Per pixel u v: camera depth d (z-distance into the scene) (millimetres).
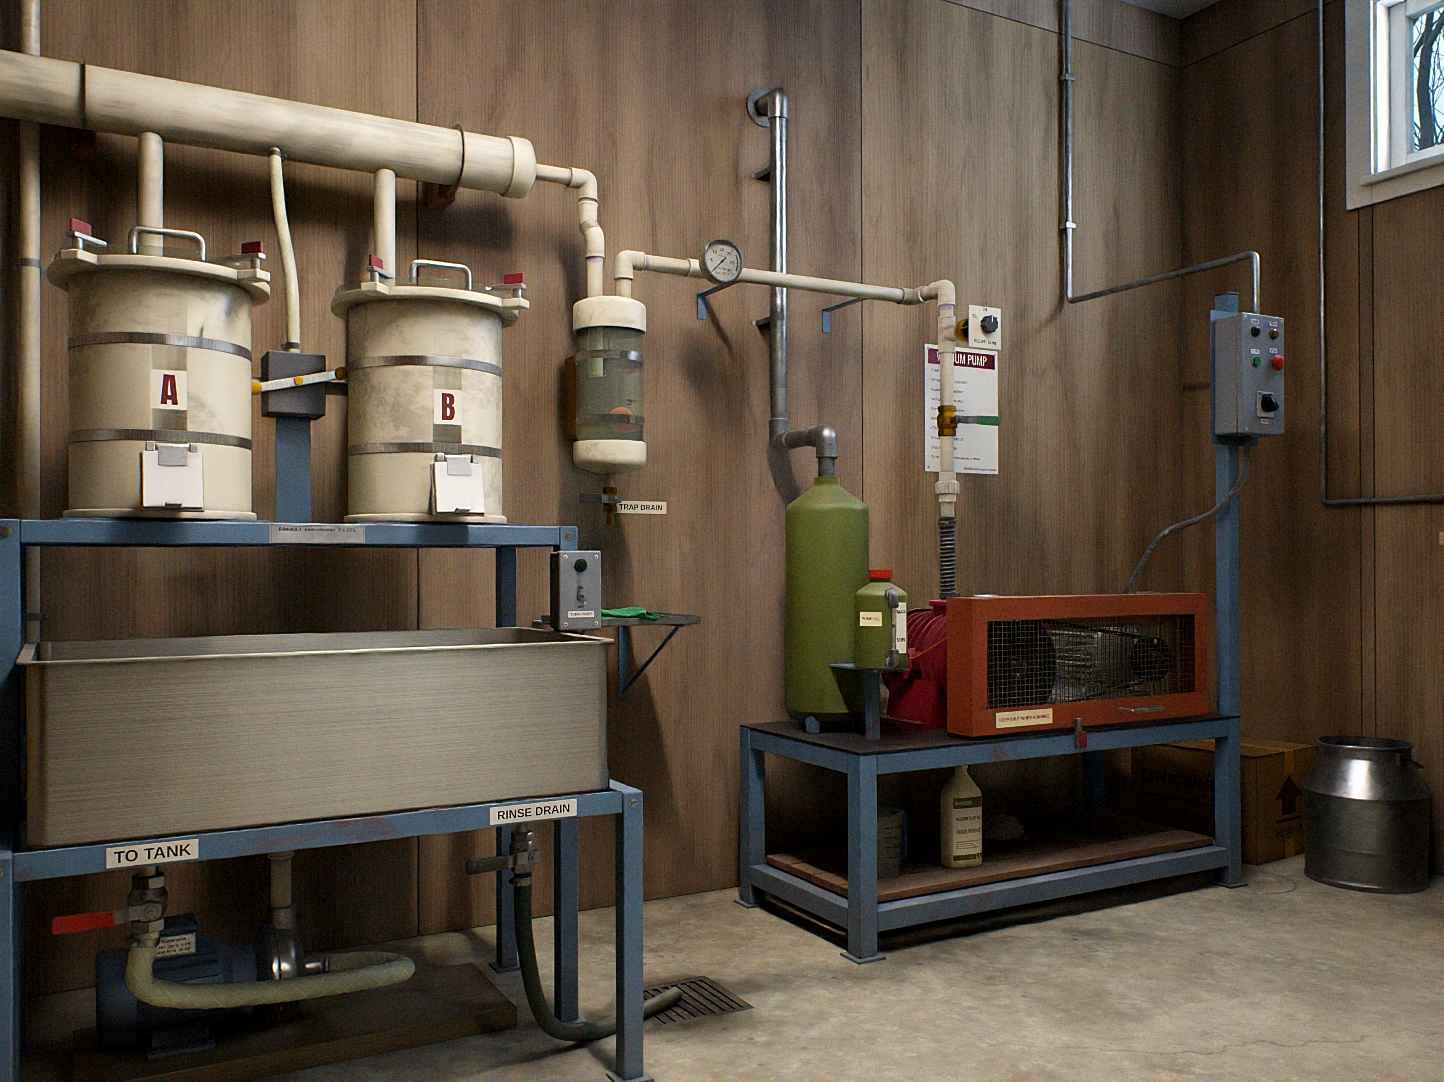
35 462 2233
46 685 1514
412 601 2640
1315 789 3068
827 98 3188
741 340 3054
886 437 3275
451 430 2058
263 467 2490
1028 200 3535
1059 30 3600
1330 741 3197
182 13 2421
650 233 2930
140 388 1828
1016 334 3508
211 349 1885
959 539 3398
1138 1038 2066
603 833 2859
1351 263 3349
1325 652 3418
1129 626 2858
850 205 3222
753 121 3075
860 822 2467
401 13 2637
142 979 1644
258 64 2491
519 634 2263
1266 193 3586
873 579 2613
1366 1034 2081
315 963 2067
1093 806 3422
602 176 2869
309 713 1668
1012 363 3500
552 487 2801
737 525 3044
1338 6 3383
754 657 3066
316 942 2536
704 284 3002
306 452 2149
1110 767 3684
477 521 2081
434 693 1754
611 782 1983
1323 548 3424
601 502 2591
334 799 1684
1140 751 3533
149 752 1570
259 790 1636
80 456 1847
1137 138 3760
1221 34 3726
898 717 2910
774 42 3108
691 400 2982
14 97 2101
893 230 3292
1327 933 2645
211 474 1885
